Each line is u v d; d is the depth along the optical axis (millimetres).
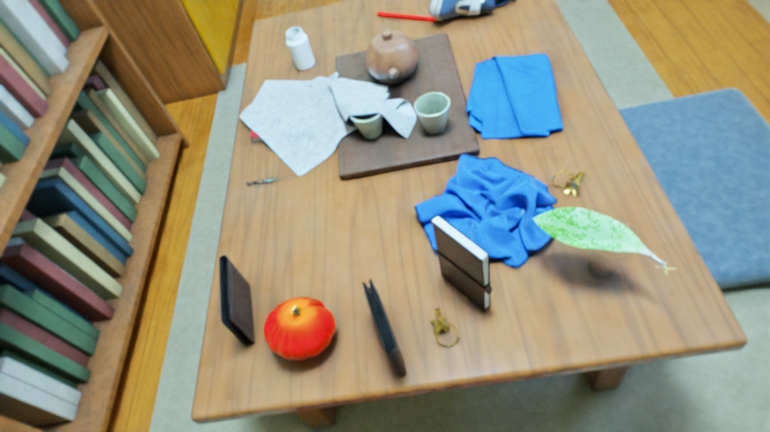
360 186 889
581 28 1611
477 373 650
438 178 866
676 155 1155
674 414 896
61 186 1091
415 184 867
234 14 1973
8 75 998
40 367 1006
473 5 1097
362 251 803
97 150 1276
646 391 927
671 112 1236
